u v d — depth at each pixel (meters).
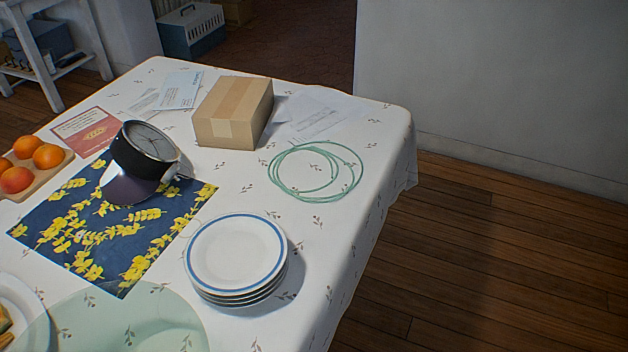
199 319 0.605
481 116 1.837
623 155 1.636
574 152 1.737
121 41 2.572
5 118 2.451
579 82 1.539
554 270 1.513
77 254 0.698
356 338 1.340
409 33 1.735
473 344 1.306
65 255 0.696
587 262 1.533
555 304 1.401
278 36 3.252
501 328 1.345
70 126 1.010
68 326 0.593
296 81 2.673
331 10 3.704
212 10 2.963
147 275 0.666
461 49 1.679
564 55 1.502
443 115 1.923
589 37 1.416
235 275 0.611
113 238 0.726
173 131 0.981
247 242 0.659
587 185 1.801
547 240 1.627
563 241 1.619
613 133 1.599
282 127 0.982
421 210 1.777
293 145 0.927
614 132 1.594
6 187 0.791
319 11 3.681
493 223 1.708
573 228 1.670
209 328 0.593
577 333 1.310
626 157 1.635
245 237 0.667
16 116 2.464
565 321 1.348
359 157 0.882
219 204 0.789
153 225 0.749
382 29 1.777
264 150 0.916
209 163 0.885
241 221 0.683
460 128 1.927
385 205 0.938
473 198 1.825
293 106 1.053
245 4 3.375
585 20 1.386
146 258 0.692
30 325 0.578
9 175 0.794
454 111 1.883
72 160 0.900
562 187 1.864
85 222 0.757
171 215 0.768
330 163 0.869
